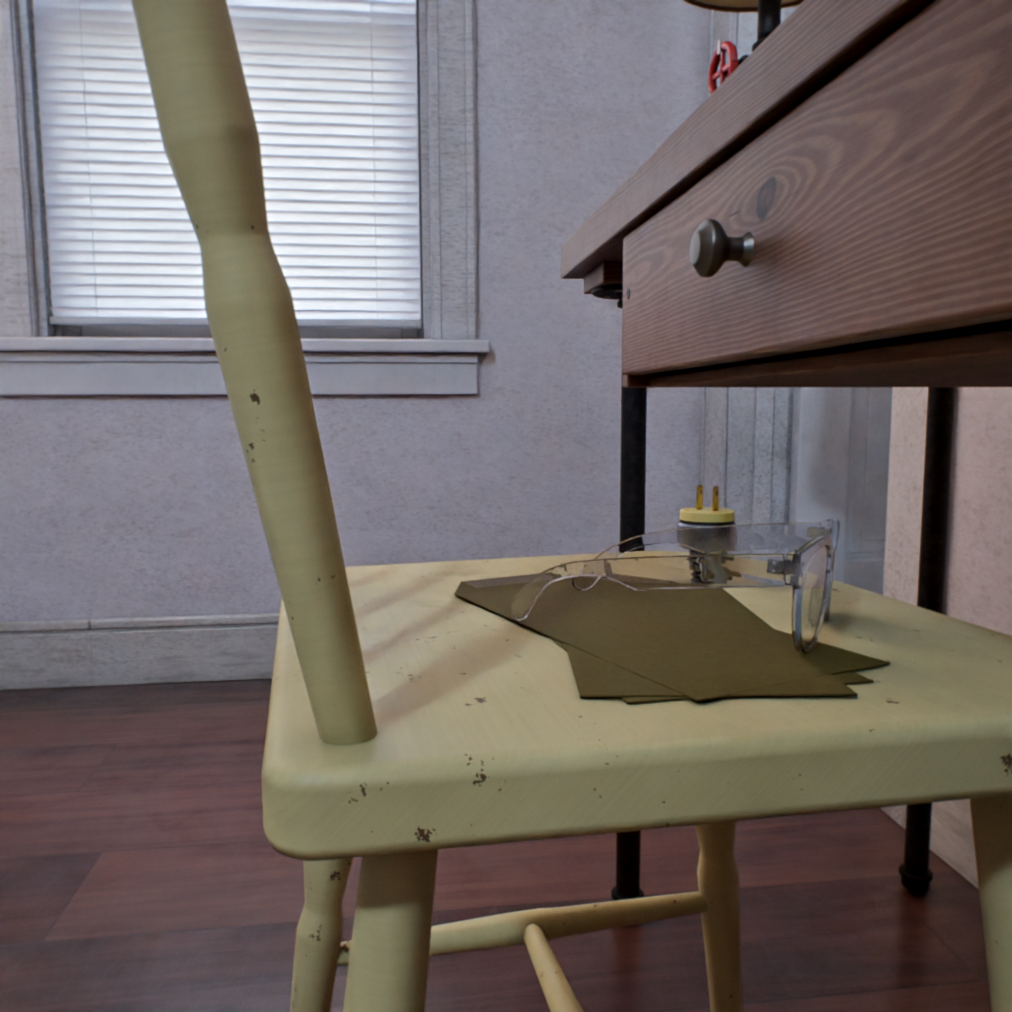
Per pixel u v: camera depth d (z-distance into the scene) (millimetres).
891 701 334
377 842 275
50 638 1752
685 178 541
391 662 388
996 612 989
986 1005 813
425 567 625
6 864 1074
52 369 1692
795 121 403
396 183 1762
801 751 300
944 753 310
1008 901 371
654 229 624
